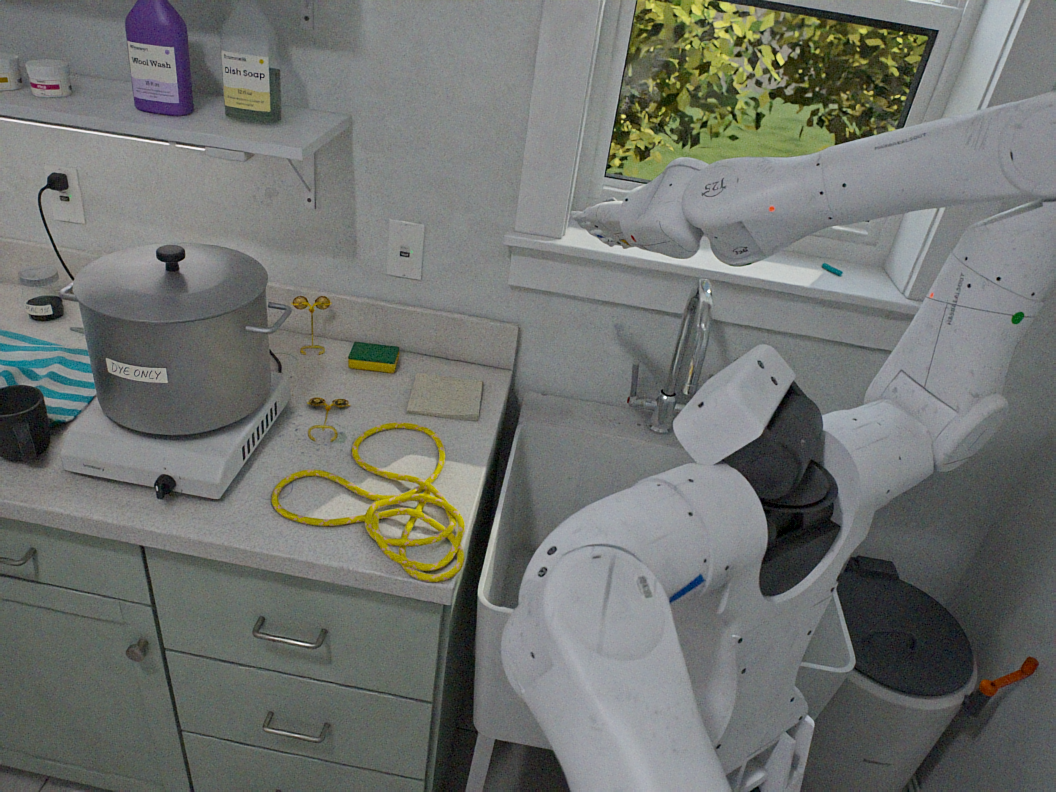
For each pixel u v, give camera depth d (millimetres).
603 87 1416
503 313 1541
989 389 725
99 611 1238
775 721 785
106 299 1044
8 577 1227
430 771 1386
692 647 727
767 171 785
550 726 496
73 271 1581
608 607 510
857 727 1460
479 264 1492
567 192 1378
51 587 1223
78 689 1378
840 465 689
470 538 1279
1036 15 1140
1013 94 1201
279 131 1232
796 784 843
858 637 1480
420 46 1297
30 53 1383
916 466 729
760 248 828
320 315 1561
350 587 1131
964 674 1437
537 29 1261
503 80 1310
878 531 1705
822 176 751
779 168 780
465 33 1278
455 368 1553
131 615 1232
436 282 1524
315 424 1339
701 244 1497
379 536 1104
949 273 722
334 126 1295
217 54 1345
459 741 1856
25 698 1419
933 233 1334
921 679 1414
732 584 611
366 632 1179
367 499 1195
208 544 1083
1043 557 1468
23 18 1351
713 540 580
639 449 1514
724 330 1499
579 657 480
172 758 1444
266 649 1233
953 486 1619
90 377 1359
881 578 1633
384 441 1323
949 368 723
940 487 1624
